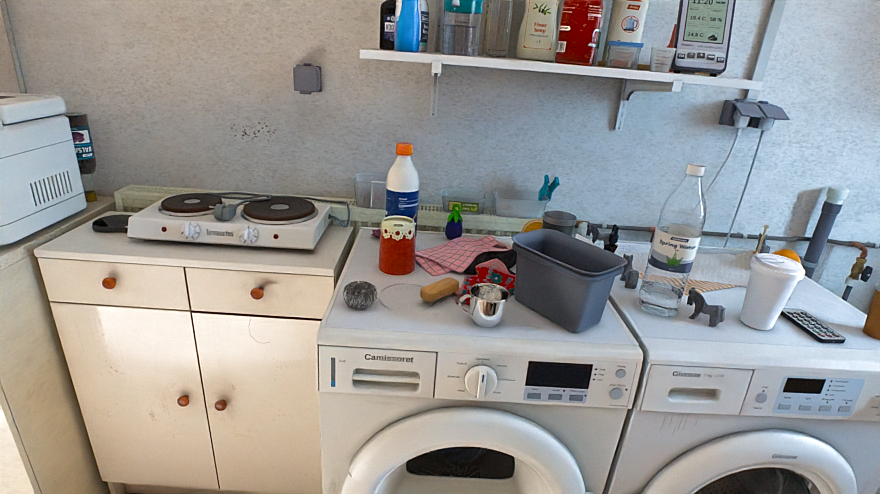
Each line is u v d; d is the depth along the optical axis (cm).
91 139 136.9
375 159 142.2
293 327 118.8
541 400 91.8
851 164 141.7
